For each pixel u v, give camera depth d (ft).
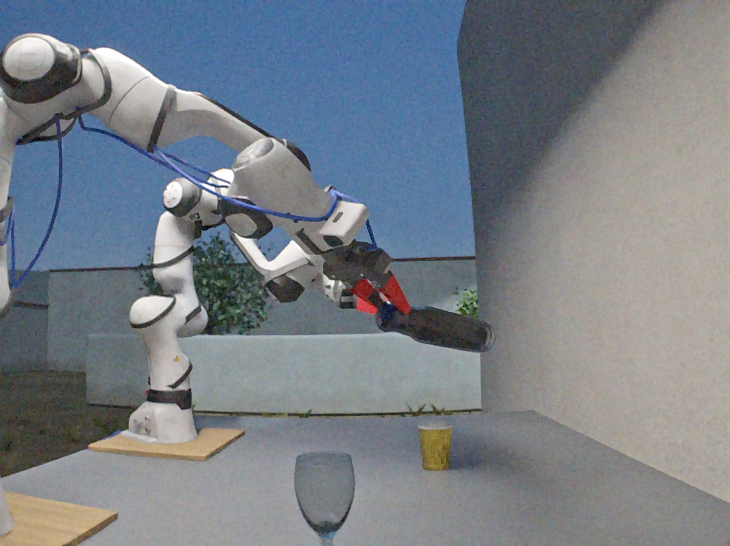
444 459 3.043
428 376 22.217
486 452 3.433
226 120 2.360
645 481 2.336
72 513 1.917
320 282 3.524
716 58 2.227
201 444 3.644
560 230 5.121
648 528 1.732
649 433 3.151
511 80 6.651
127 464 3.024
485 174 8.923
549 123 5.237
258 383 22.504
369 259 2.296
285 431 4.501
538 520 2.020
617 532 1.752
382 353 22.485
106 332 43.199
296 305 42.816
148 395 3.752
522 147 6.400
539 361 5.947
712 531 1.567
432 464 3.033
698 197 2.573
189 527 2.015
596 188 4.113
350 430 4.546
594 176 4.137
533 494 2.395
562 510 2.106
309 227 2.173
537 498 2.324
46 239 2.061
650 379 3.190
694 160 2.582
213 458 3.367
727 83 2.169
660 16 2.722
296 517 2.223
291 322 42.595
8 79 1.633
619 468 2.651
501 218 7.852
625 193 3.556
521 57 6.047
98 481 2.574
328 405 22.204
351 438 4.170
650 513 1.887
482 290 9.637
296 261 3.327
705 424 2.473
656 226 3.106
